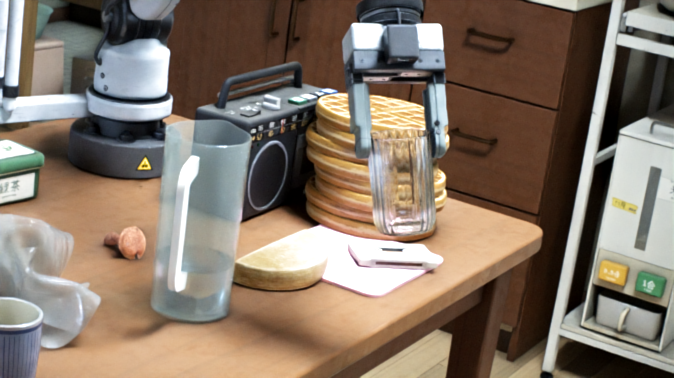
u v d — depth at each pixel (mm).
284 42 3428
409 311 1657
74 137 1999
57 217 1805
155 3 1903
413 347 3303
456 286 1757
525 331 3300
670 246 3002
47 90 4844
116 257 1701
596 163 3092
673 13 2948
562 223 3316
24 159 1819
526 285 3227
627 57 3404
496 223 1993
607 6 3184
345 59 1482
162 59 1978
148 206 1886
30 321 1341
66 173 1974
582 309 3266
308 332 1560
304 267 1665
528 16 3073
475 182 3224
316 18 3364
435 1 3188
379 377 3127
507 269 1897
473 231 1948
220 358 1471
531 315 3305
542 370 3262
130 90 1967
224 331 1536
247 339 1523
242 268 1658
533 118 3115
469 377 2024
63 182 1936
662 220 3001
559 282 3417
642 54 3406
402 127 1823
